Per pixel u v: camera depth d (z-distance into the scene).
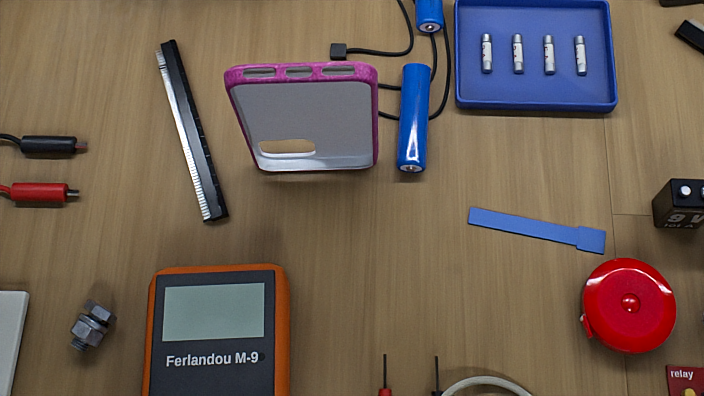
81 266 0.577
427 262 0.575
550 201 0.591
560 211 0.588
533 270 0.572
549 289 0.567
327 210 0.590
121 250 0.581
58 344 0.557
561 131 0.611
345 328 0.558
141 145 0.611
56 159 0.608
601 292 0.551
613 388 0.542
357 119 0.543
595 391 0.541
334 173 0.601
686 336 0.554
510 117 0.616
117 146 0.611
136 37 0.646
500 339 0.554
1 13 0.655
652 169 0.599
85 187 0.599
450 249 0.578
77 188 0.599
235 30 0.647
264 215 0.589
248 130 0.554
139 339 0.557
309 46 0.641
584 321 0.547
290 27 0.647
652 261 0.573
